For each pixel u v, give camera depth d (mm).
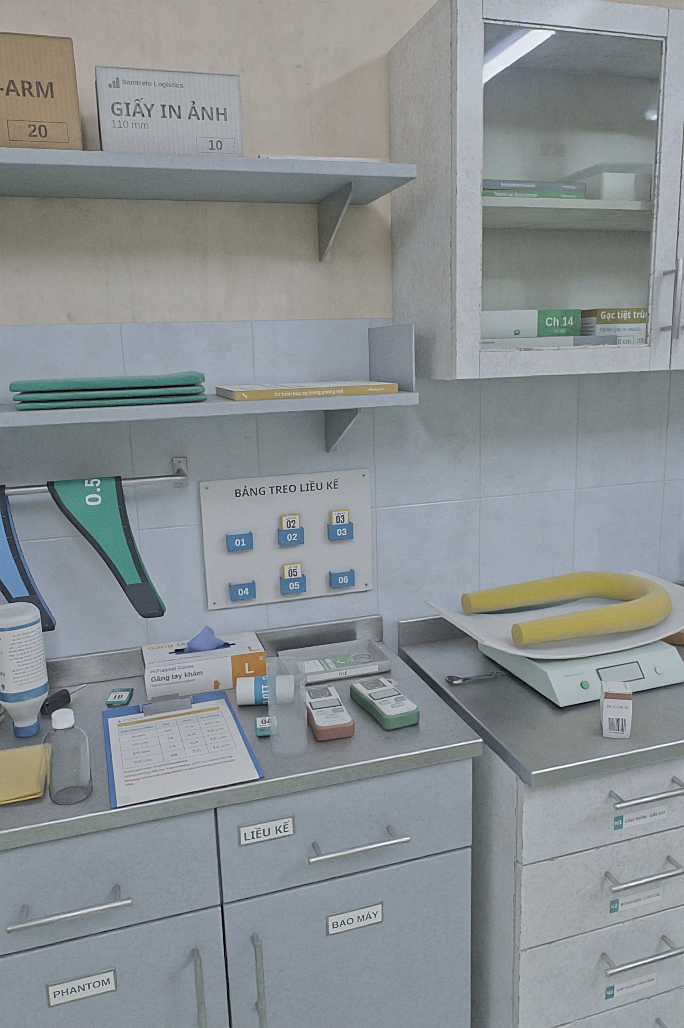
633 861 1370
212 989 1248
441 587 1778
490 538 1791
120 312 1460
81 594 1539
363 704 1408
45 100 1148
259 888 1238
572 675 1460
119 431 1500
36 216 1387
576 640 1567
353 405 1358
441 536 1752
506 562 1817
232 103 1235
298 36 1459
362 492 1663
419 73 1384
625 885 1319
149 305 1473
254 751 1279
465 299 1337
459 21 1242
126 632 1580
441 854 1335
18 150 1131
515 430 1756
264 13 1434
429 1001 1386
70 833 1114
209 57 1421
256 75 1451
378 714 1353
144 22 1379
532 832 1289
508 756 1299
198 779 1194
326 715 1322
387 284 1603
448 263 1344
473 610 1637
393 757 1251
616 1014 1432
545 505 1818
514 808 1296
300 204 1520
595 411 1809
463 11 1241
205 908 1223
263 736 1327
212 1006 1254
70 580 1527
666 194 1414
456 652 1714
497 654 1626
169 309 1485
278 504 1612
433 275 1406
